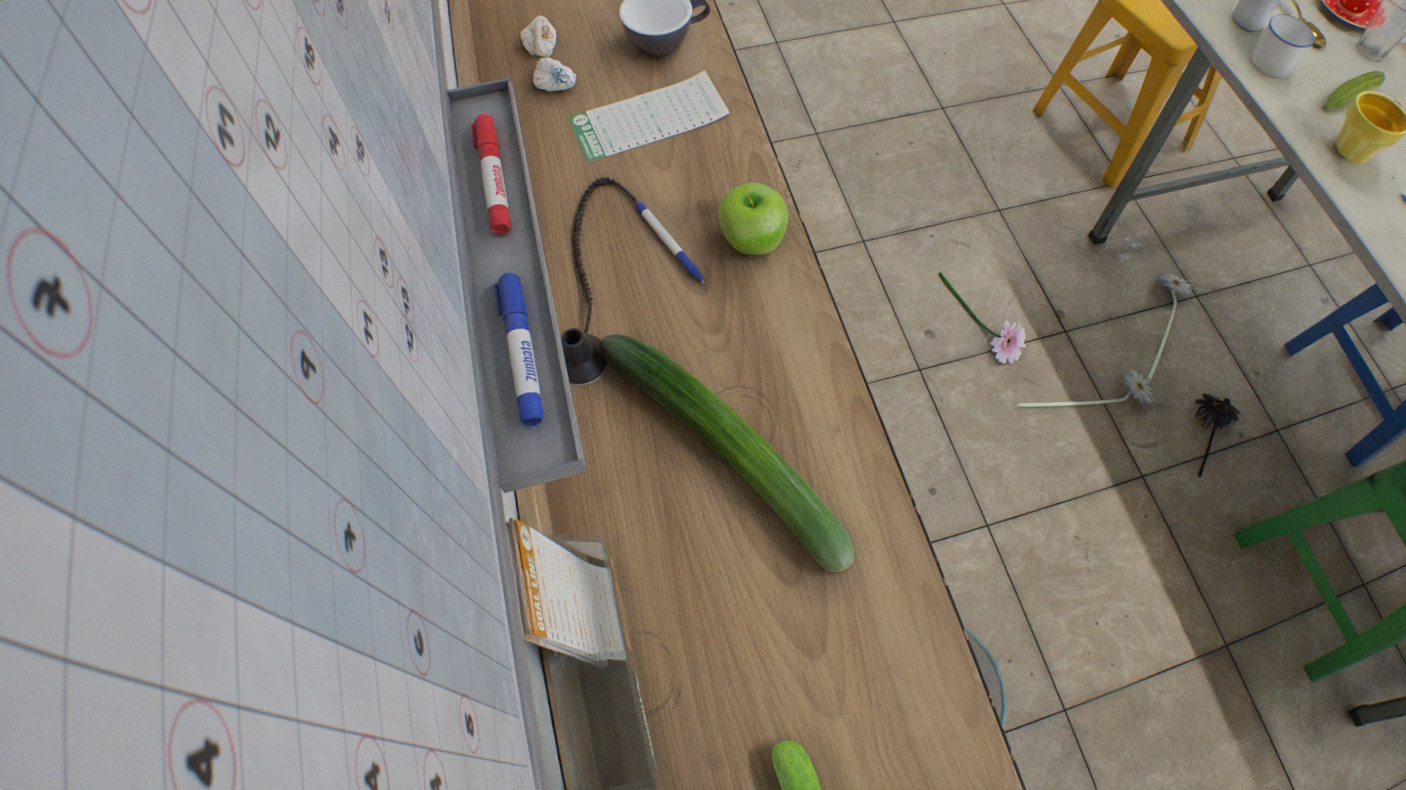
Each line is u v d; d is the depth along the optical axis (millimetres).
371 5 498
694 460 798
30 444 130
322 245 317
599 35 1102
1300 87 1450
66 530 134
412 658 305
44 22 155
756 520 770
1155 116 2094
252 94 273
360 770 231
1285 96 1435
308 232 304
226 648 179
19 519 122
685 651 709
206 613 174
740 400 832
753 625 722
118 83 184
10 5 142
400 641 297
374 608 280
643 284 900
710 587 738
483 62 1071
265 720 187
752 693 693
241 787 167
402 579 318
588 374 834
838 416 826
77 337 151
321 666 226
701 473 792
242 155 255
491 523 510
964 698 695
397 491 340
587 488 781
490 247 652
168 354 185
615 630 704
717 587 738
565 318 876
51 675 120
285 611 214
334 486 272
